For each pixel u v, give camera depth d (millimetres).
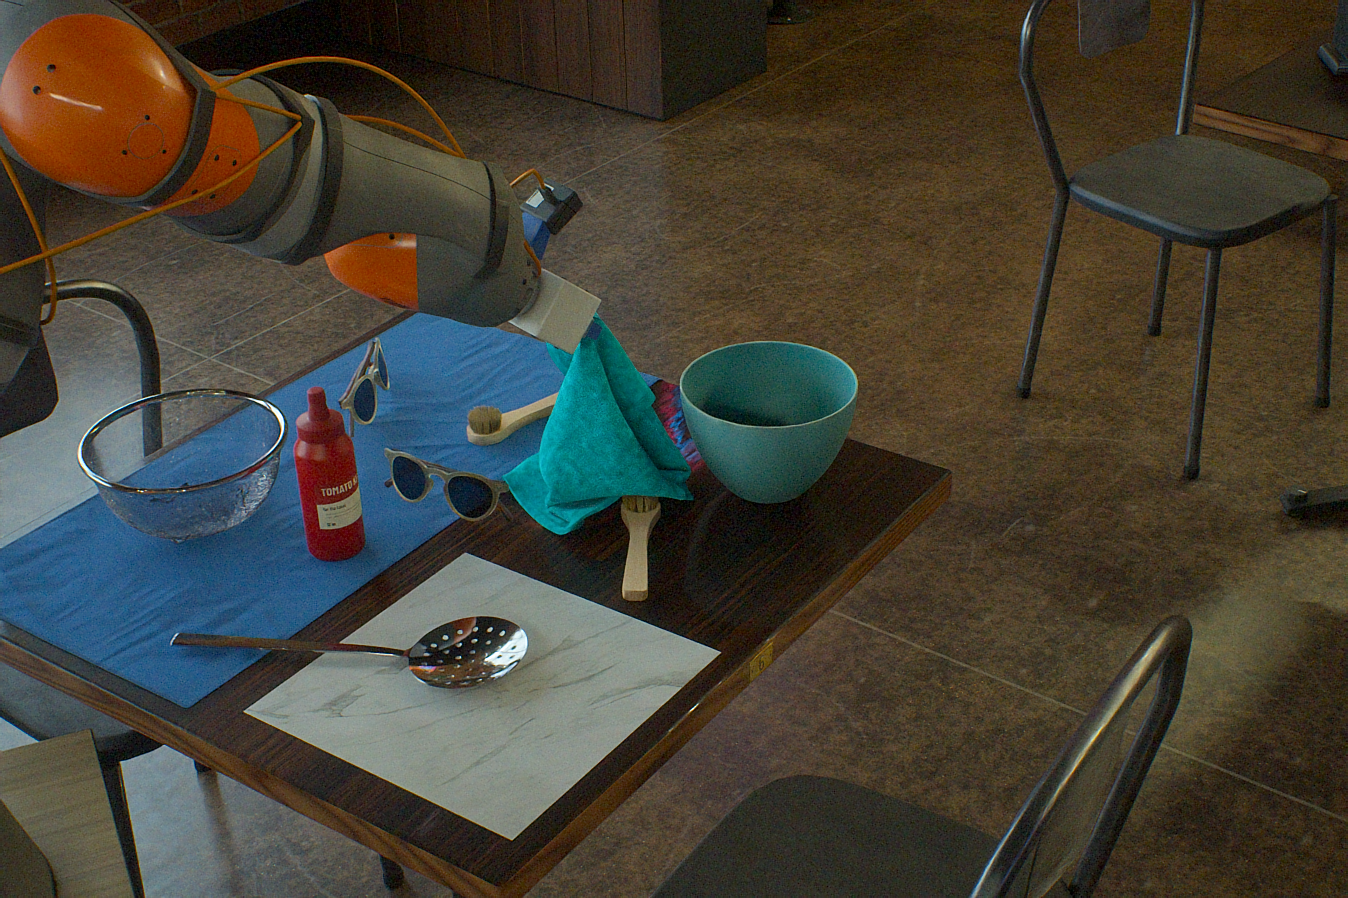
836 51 5524
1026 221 4474
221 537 1993
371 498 2050
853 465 2082
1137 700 2942
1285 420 3656
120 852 1718
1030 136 4925
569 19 5122
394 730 1713
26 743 2928
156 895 2637
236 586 1915
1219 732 2872
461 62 5448
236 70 1531
